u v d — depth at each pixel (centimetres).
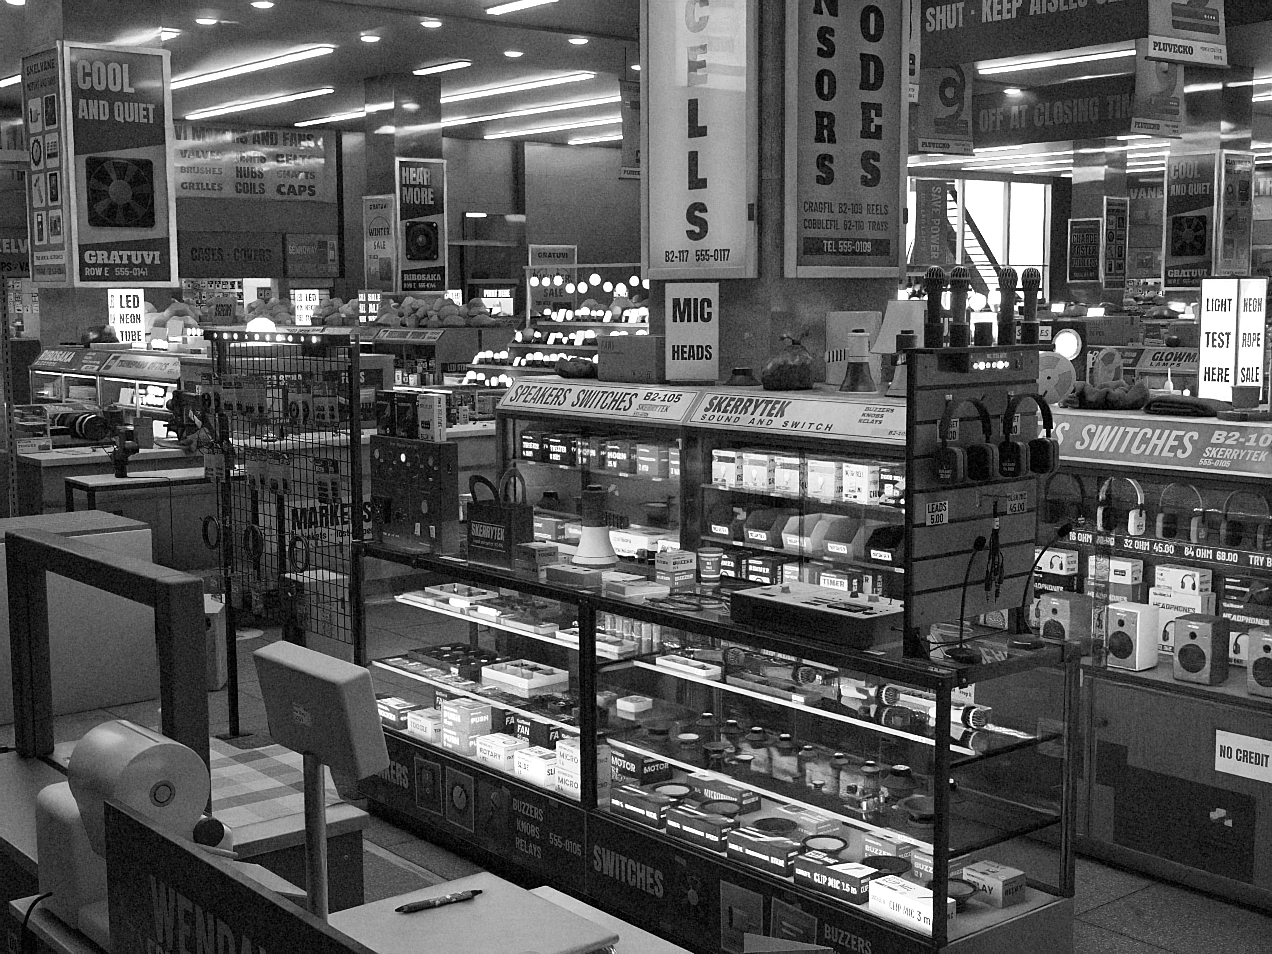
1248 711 469.6
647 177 738.7
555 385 732.0
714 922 429.3
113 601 715.4
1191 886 495.0
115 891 225.1
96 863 256.6
